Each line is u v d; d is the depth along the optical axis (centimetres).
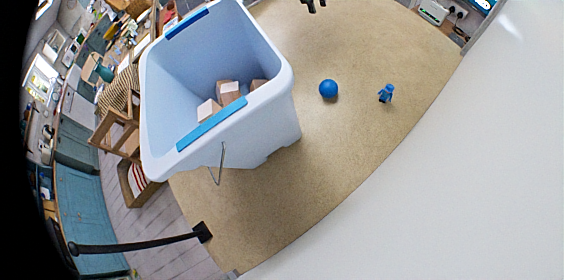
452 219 7.4
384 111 56.8
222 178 45.6
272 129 33.3
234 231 38.8
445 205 9.3
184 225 92.1
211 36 35.1
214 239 36.6
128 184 90.3
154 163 15.5
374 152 51.0
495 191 6.0
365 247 12.5
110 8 112.3
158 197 98.0
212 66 41.4
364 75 62.6
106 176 89.4
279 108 28.3
